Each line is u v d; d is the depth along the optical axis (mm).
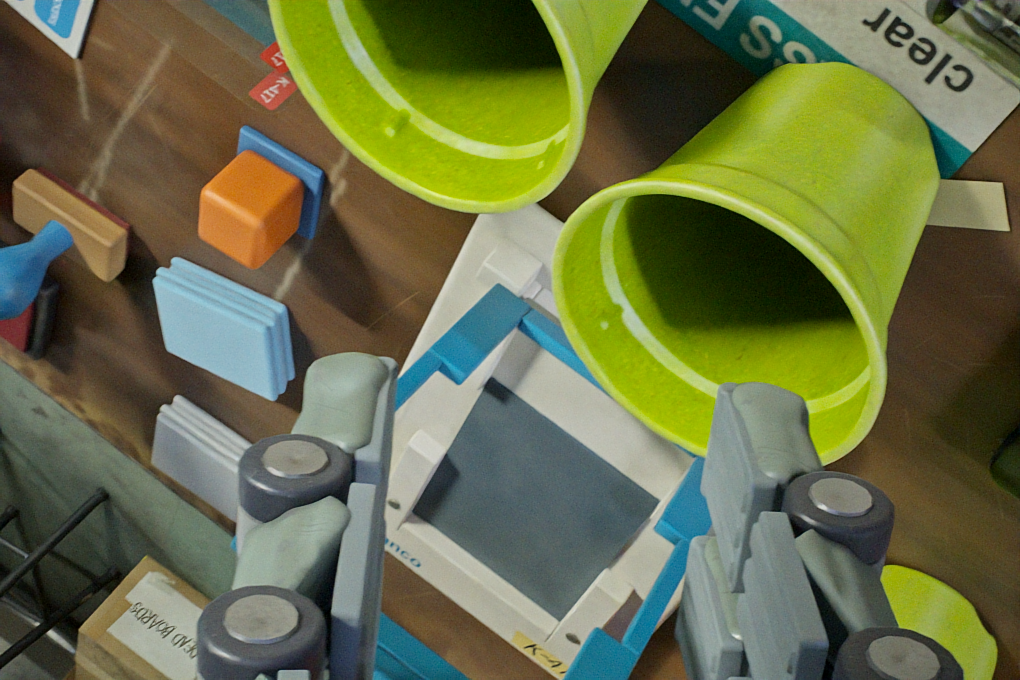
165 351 768
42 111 698
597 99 531
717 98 505
